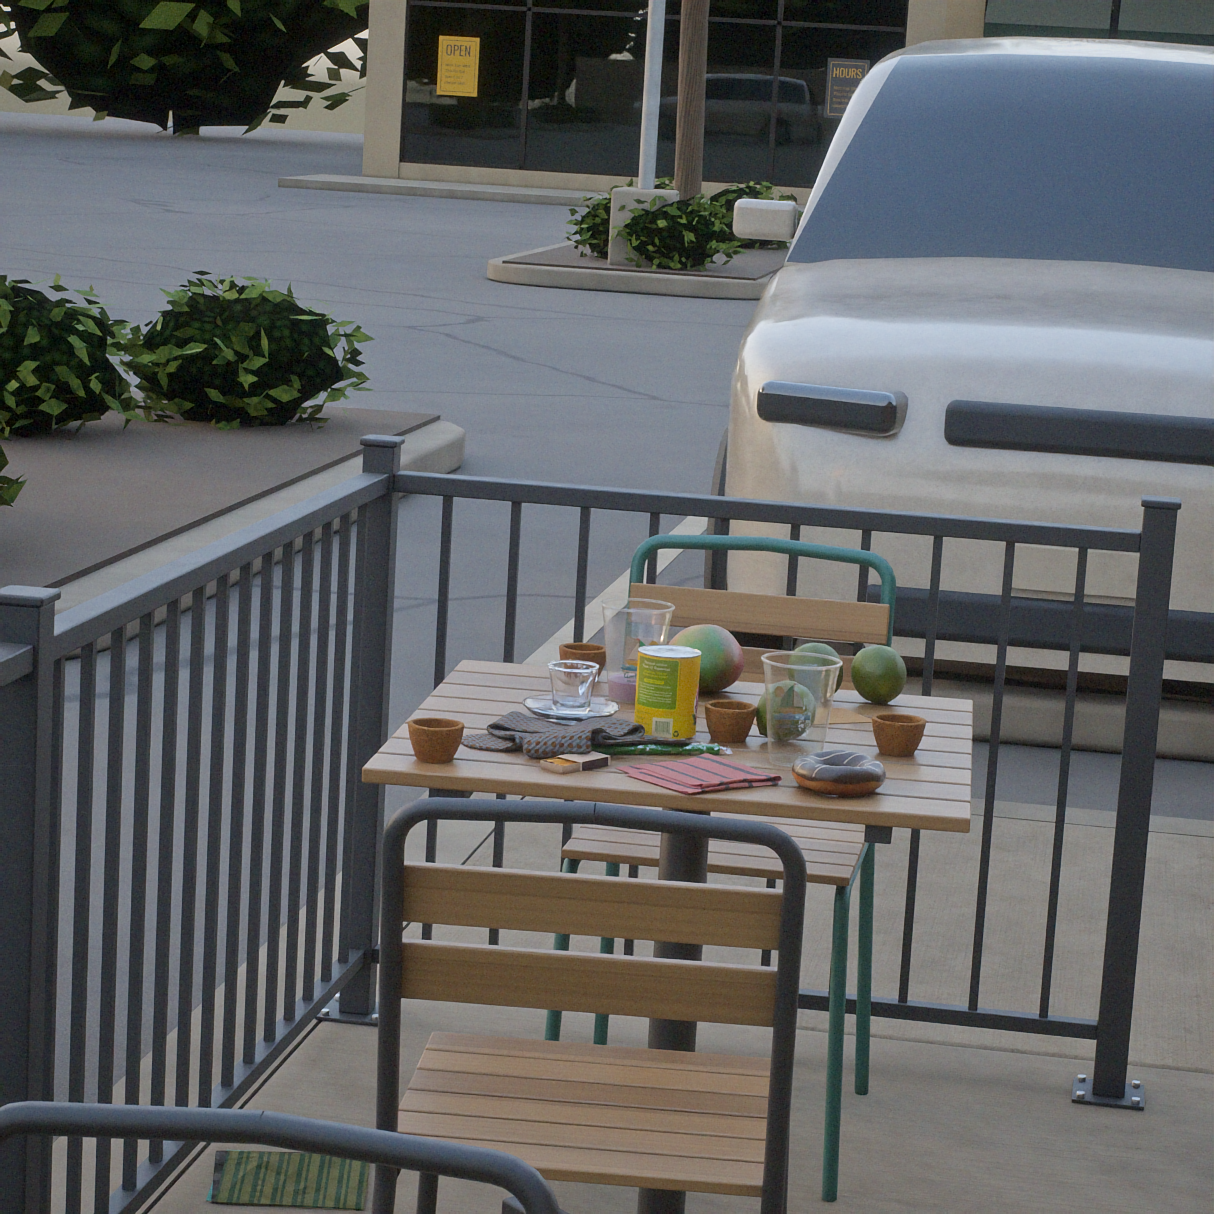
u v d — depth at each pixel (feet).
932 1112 15.298
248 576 13.498
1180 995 17.557
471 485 15.689
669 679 12.073
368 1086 15.192
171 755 12.601
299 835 14.746
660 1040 12.461
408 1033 16.058
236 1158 14.055
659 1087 10.777
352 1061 15.557
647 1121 10.407
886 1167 14.479
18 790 10.832
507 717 12.133
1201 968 18.135
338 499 14.749
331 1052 15.679
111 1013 12.092
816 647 13.003
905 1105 15.380
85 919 11.677
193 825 13.000
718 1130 10.359
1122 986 15.520
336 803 15.413
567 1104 10.531
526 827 20.567
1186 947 18.570
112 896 12.008
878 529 15.369
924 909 19.084
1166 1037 16.749
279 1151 14.219
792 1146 14.690
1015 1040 16.538
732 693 13.155
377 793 16.030
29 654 10.693
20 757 10.810
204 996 13.488
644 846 14.121
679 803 11.231
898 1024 16.700
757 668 15.105
